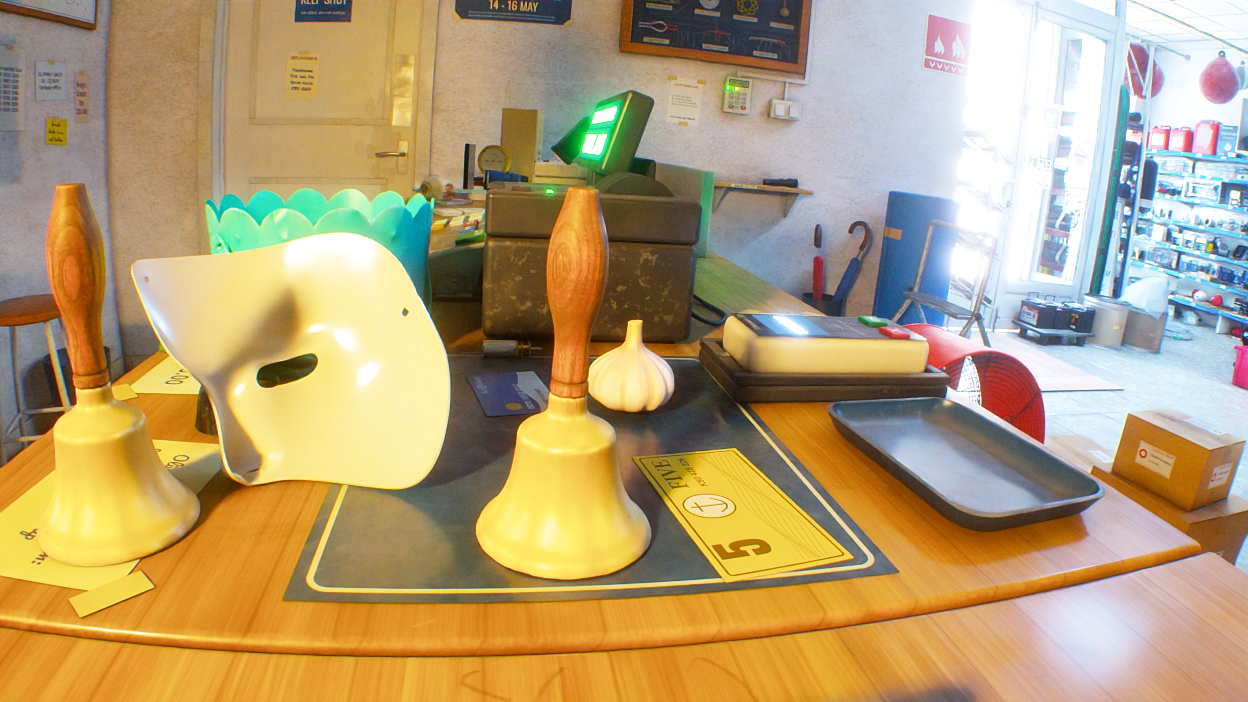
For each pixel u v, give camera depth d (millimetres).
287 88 2755
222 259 351
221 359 337
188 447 357
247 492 322
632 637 257
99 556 240
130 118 2521
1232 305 6139
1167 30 6536
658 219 610
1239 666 230
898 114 3291
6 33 1700
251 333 357
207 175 2670
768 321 567
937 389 553
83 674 184
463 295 753
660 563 306
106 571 238
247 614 235
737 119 3134
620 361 464
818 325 571
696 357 621
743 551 319
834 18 3084
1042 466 412
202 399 378
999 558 323
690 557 313
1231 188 6371
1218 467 1503
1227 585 292
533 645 248
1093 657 246
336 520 309
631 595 281
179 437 368
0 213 1825
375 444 357
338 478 344
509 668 231
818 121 3217
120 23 2388
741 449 436
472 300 755
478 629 250
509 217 581
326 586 260
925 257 2944
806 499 376
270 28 2659
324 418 360
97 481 246
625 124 789
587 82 2945
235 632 224
